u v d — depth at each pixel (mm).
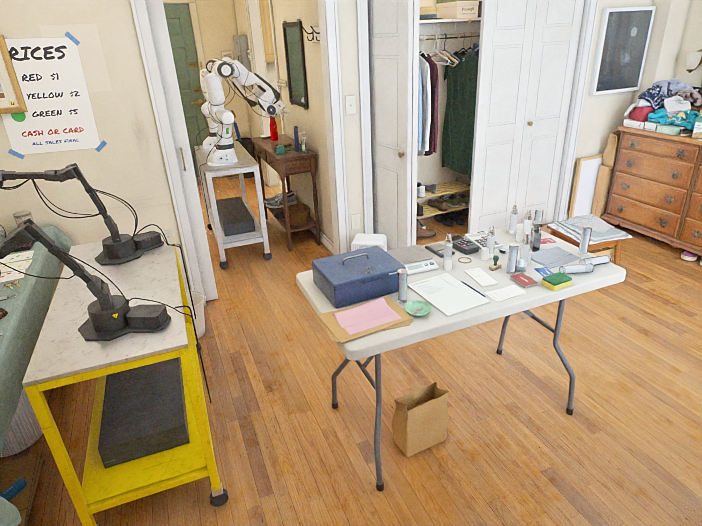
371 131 3300
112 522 1836
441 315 1687
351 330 1614
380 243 3216
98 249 2291
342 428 2215
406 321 1649
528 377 2472
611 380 2423
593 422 2177
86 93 2555
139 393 2017
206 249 3181
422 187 4079
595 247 3274
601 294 3179
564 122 3935
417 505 1841
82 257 2214
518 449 2059
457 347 2730
